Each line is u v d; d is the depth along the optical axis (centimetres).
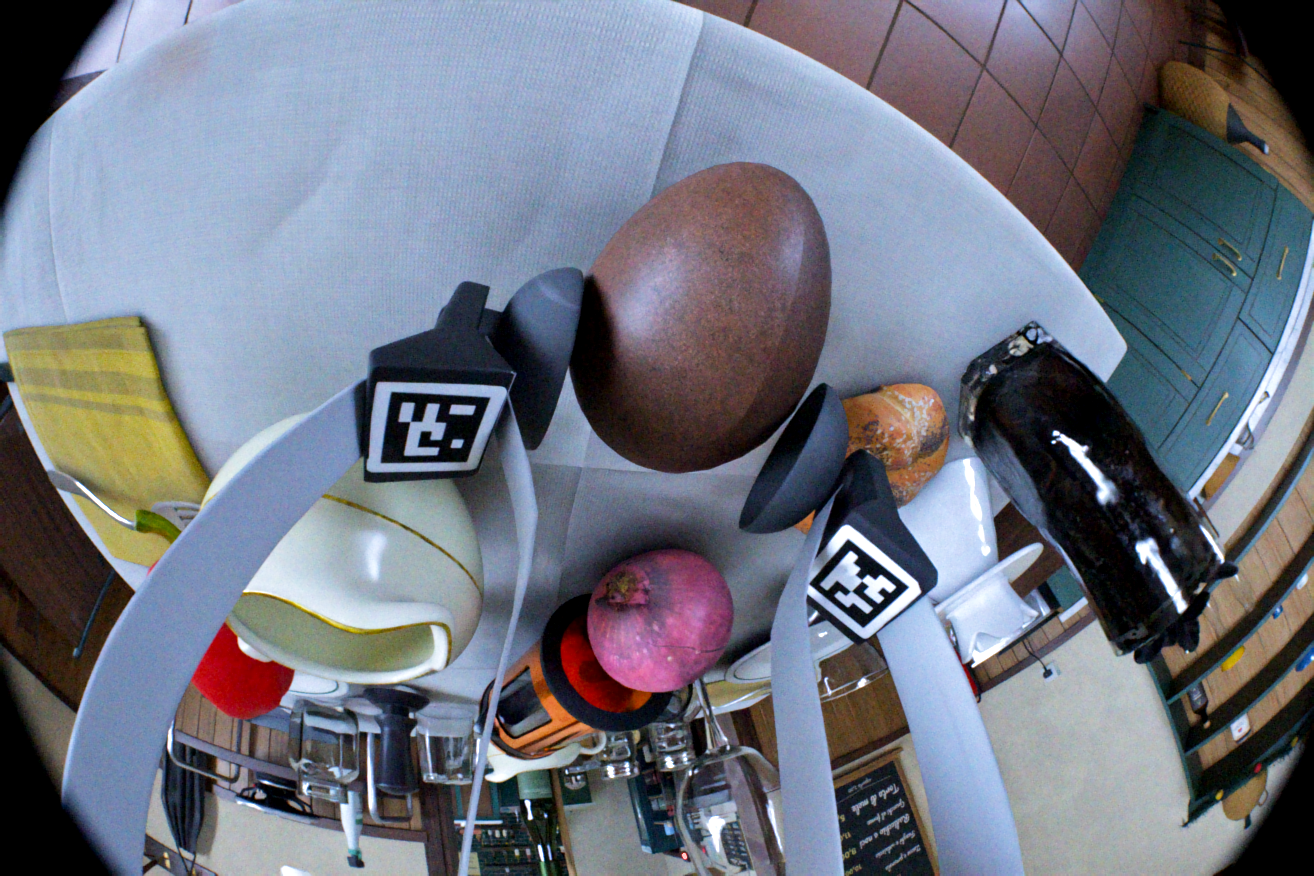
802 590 5.6
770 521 8.7
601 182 9.7
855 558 6.8
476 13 5.8
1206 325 57.4
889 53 58.5
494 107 7.7
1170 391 75.0
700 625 17.2
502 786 529.4
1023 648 154.8
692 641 16.9
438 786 115.4
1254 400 39.7
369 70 5.9
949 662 5.2
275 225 7.5
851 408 16.1
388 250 9.3
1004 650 136.1
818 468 8.2
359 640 12.3
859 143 9.9
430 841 96.4
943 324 15.6
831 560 7.1
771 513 8.5
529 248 10.5
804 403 11.1
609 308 7.8
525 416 7.5
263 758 86.9
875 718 187.8
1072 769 102.4
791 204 7.3
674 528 21.2
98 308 5.0
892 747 174.9
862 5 50.5
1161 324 76.2
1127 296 88.5
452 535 10.0
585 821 562.8
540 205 9.8
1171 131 46.6
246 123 5.2
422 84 6.7
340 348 10.7
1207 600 6.6
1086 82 55.3
